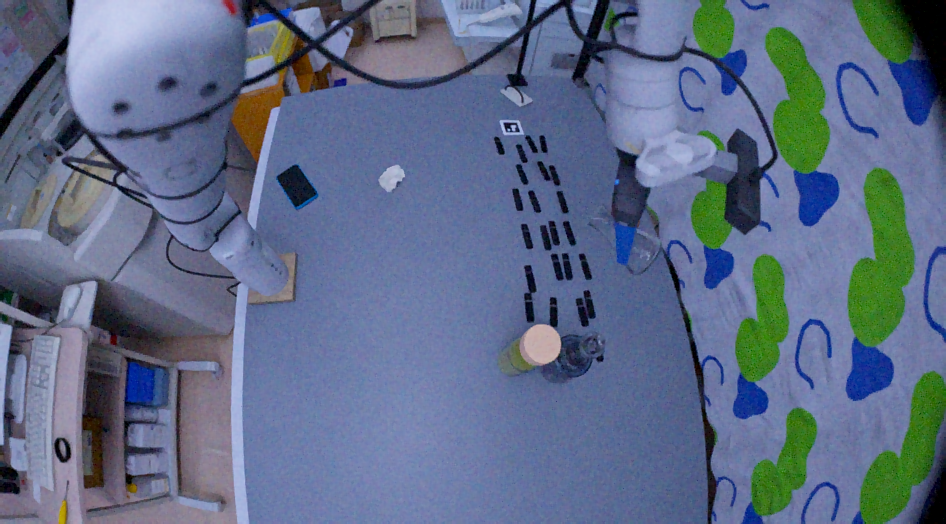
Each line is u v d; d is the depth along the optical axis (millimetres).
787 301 352
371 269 742
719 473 487
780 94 276
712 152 200
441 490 569
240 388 659
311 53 1561
